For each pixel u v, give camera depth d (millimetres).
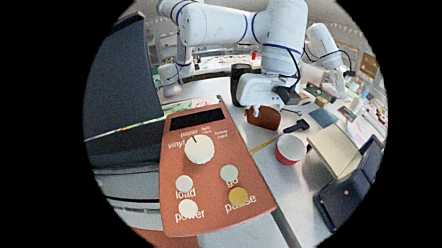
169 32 2419
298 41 164
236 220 59
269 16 159
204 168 95
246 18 185
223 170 92
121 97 111
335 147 198
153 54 2529
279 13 140
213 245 100
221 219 59
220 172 90
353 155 167
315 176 203
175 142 118
